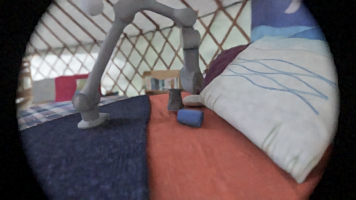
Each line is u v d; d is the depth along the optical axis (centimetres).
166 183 26.4
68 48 311.9
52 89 245.2
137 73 300.1
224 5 157.1
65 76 251.5
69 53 314.8
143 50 278.6
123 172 26.9
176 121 55.0
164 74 244.4
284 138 27.0
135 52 288.4
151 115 63.7
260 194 22.3
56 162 29.9
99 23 252.4
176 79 212.8
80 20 240.9
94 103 52.5
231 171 28.5
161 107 77.3
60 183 23.5
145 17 222.4
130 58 297.2
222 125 49.2
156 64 270.9
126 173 26.6
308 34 77.1
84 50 315.3
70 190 22.2
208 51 192.7
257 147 35.3
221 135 42.2
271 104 32.2
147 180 24.8
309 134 24.2
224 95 45.8
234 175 27.4
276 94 32.6
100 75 49.5
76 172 27.0
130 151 34.1
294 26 84.8
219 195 23.3
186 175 28.3
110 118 60.0
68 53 314.5
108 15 231.9
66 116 65.1
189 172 29.1
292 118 27.5
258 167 28.7
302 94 28.1
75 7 204.2
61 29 256.3
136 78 304.2
